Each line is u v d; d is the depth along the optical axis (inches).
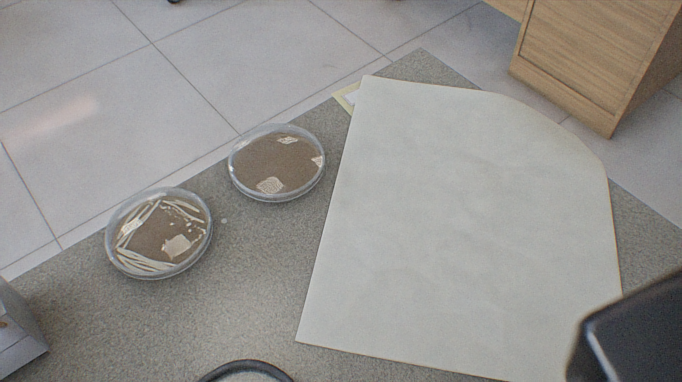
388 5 83.75
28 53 78.50
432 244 18.69
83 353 16.62
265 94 72.19
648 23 54.99
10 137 68.39
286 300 17.58
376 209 19.62
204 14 83.28
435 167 20.75
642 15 55.06
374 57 76.33
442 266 18.17
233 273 18.21
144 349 16.67
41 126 69.45
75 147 67.12
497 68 74.46
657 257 18.25
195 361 16.41
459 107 22.68
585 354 3.46
